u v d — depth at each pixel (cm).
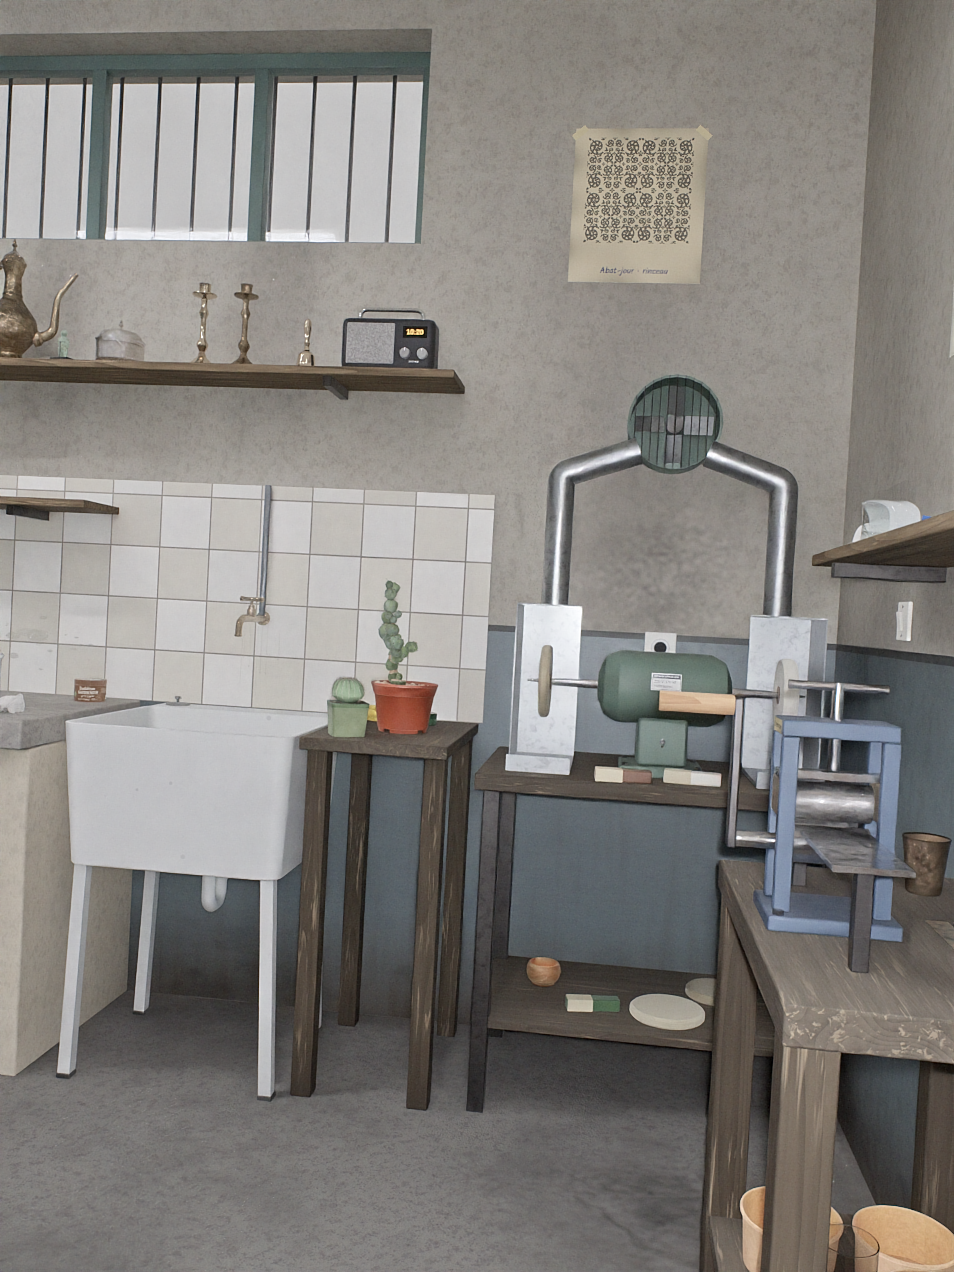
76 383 312.8
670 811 293.5
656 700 251.6
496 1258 193.0
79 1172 214.1
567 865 297.2
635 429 284.8
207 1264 186.8
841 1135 247.4
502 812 292.2
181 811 247.8
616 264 292.8
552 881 297.8
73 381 309.4
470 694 298.7
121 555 310.6
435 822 246.8
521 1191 215.9
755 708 270.7
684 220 290.4
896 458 235.8
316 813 250.3
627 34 291.6
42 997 264.9
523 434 296.9
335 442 303.5
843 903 145.3
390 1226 201.2
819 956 127.6
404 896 303.1
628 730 294.6
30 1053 260.7
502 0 295.6
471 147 297.4
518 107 295.6
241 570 306.3
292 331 304.5
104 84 322.9
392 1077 265.1
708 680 250.2
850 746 264.0
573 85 293.6
